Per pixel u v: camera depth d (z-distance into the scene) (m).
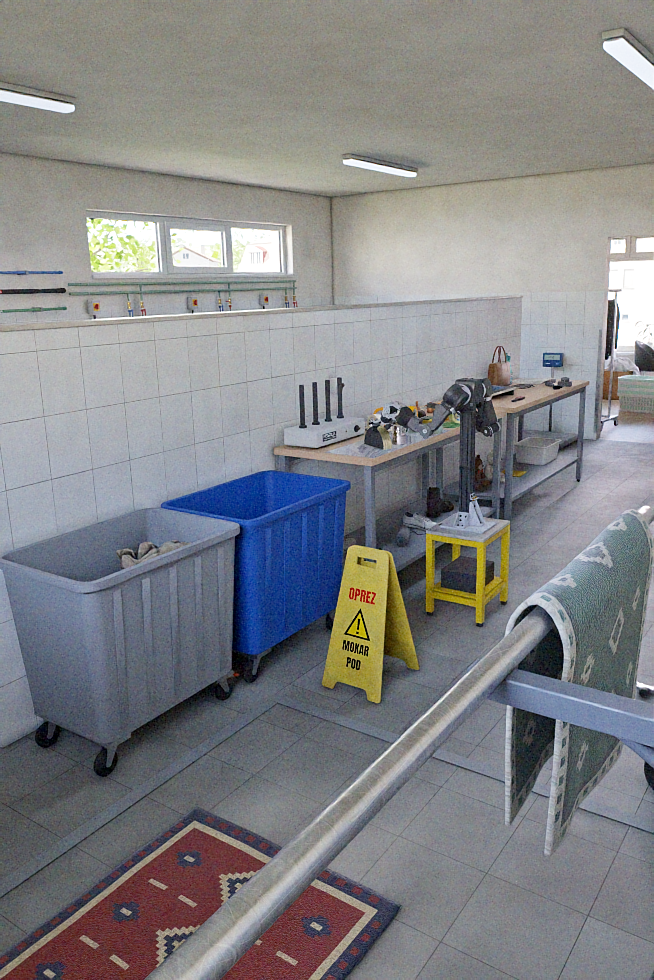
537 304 8.619
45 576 2.636
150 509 3.415
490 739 2.985
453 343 5.820
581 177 8.067
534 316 8.668
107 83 4.254
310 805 2.631
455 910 2.169
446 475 5.989
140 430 3.402
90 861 2.396
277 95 4.631
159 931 2.117
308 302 9.696
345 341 4.634
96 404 3.191
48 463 3.035
